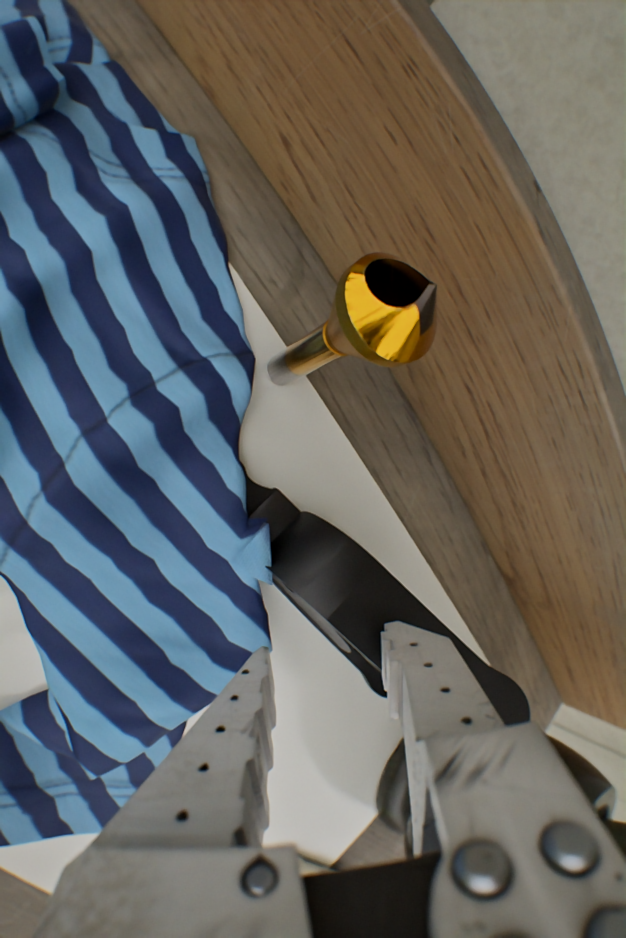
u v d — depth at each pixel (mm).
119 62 118
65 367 112
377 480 176
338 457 163
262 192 150
